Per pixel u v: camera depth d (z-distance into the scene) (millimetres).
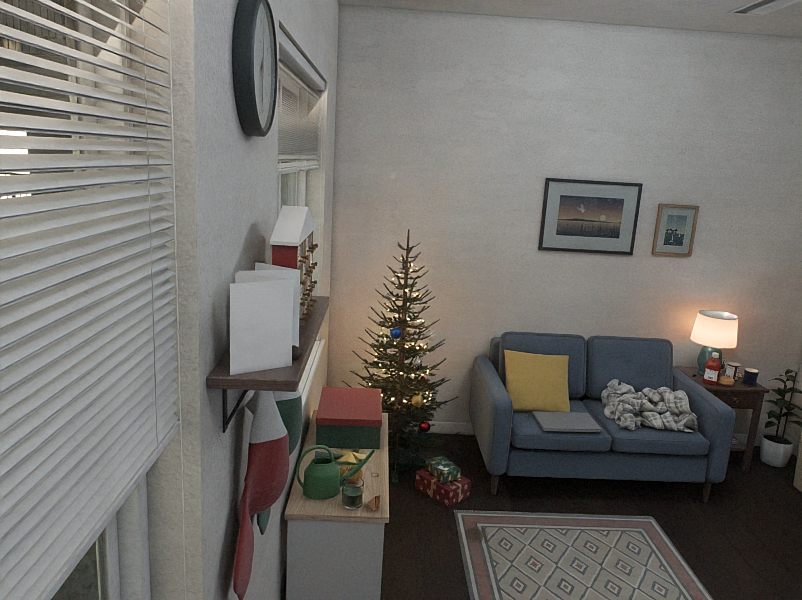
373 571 2312
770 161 3933
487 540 3074
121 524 1129
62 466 715
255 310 1172
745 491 3720
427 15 3666
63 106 679
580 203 3935
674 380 3907
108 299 825
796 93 3845
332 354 4112
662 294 4103
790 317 4172
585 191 3919
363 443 2752
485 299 4067
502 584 2759
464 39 3703
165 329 1054
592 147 3873
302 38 2201
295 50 2143
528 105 3802
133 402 907
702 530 3284
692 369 4140
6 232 583
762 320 4170
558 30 3712
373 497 2278
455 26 3685
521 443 3363
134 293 889
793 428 4289
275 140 1763
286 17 1845
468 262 4007
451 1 3407
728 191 3966
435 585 2734
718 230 4020
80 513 768
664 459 3443
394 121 3794
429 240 3966
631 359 3845
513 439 3385
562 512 3374
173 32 984
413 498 3423
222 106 1179
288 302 1210
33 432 636
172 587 1207
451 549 2994
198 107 1029
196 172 1036
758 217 4011
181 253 1063
